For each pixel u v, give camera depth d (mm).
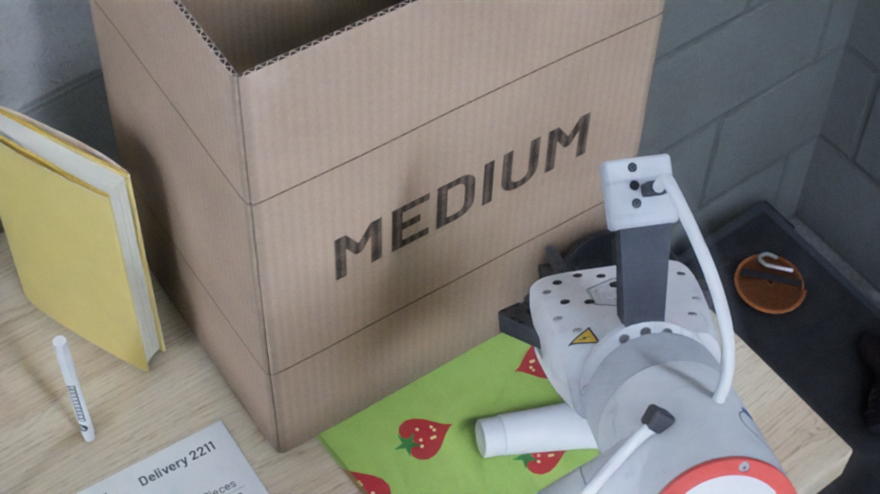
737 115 2132
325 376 1136
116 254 1104
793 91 2200
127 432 1190
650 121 1976
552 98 1056
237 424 1198
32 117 1259
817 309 2159
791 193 2462
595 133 1123
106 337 1219
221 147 933
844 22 2156
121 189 1071
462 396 1219
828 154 2373
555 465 1181
